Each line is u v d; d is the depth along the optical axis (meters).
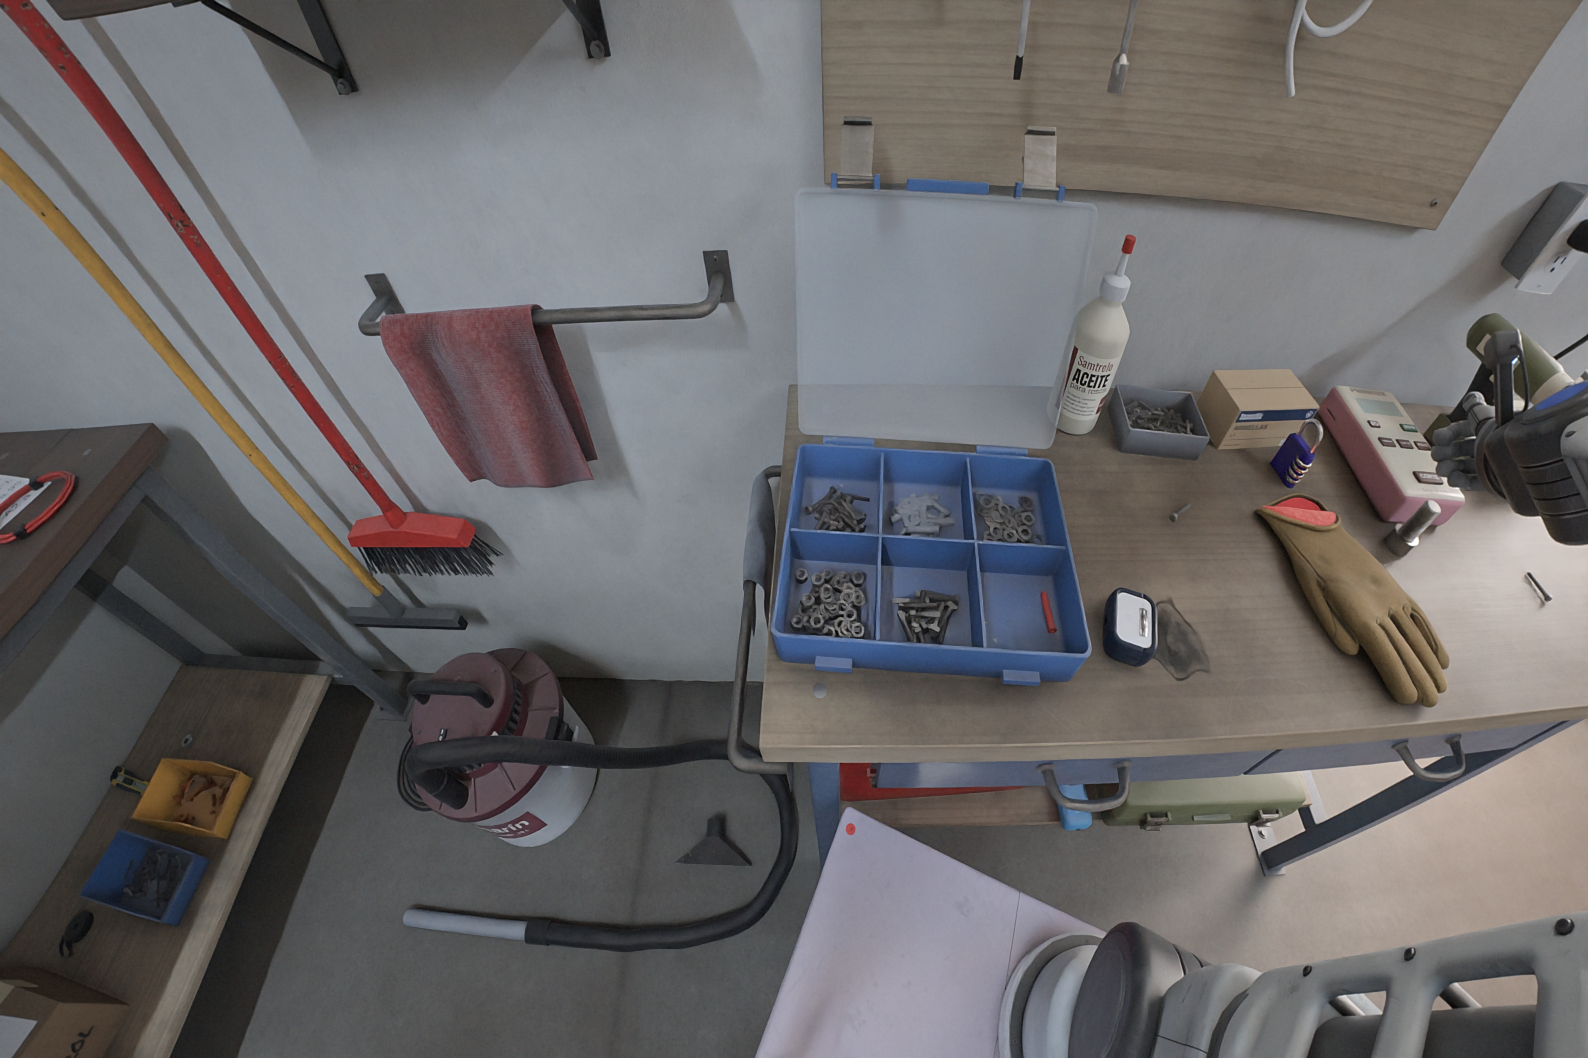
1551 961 0.135
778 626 0.507
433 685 0.946
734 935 1.107
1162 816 0.968
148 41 0.452
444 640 1.322
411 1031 1.002
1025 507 0.611
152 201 0.563
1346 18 0.420
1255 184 0.554
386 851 1.196
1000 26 0.472
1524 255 0.563
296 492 0.878
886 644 0.479
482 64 0.502
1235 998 0.277
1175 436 0.647
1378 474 0.612
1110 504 0.631
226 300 0.600
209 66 0.474
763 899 1.126
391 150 0.552
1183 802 0.939
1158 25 0.461
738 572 1.101
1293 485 0.638
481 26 0.479
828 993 0.562
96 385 0.753
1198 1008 0.292
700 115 0.544
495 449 0.747
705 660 1.362
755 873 1.188
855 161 0.496
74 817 0.994
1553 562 0.572
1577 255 0.534
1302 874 1.140
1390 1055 0.170
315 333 0.710
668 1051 1.005
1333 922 1.080
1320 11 0.436
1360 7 0.411
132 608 1.083
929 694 0.506
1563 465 0.278
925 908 0.607
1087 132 0.532
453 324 0.619
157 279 0.635
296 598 1.204
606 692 1.427
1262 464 0.667
